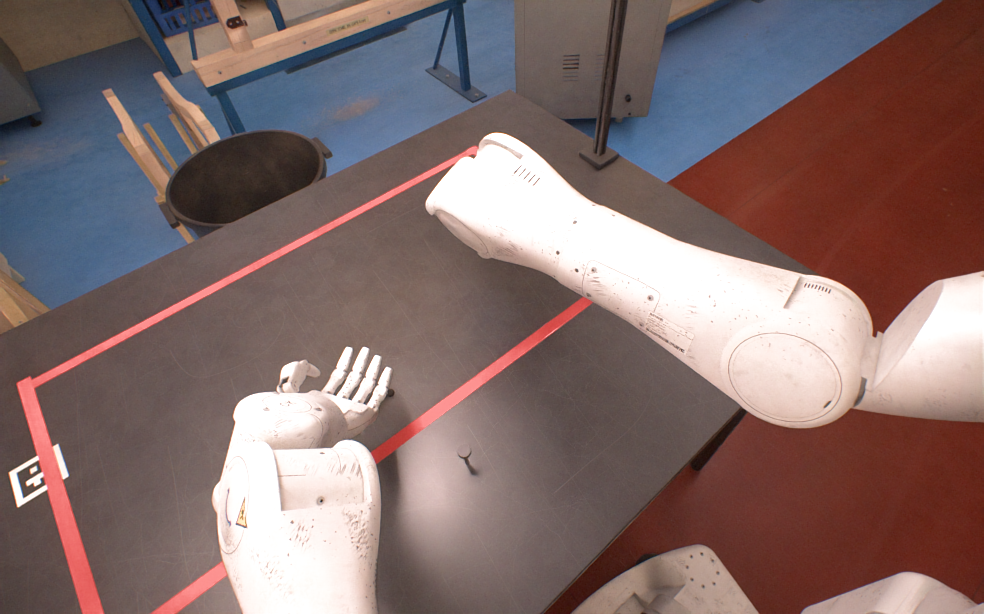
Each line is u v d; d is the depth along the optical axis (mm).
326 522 347
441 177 1034
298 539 329
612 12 829
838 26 3079
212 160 1469
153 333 814
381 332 802
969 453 1465
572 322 803
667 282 384
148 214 2207
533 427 697
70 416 728
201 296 858
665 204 965
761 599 1258
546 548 603
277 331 809
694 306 372
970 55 2826
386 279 870
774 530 1354
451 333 797
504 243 455
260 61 1980
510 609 566
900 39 2959
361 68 2933
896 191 2158
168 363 778
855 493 1406
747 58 2876
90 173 2398
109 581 595
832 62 2822
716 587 947
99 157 2474
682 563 974
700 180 2239
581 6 1977
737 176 2249
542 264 451
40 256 2068
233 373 764
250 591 321
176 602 579
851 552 1317
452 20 3280
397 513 632
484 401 723
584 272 421
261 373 762
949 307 292
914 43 2926
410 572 591
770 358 346
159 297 860
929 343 293
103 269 2013
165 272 895
